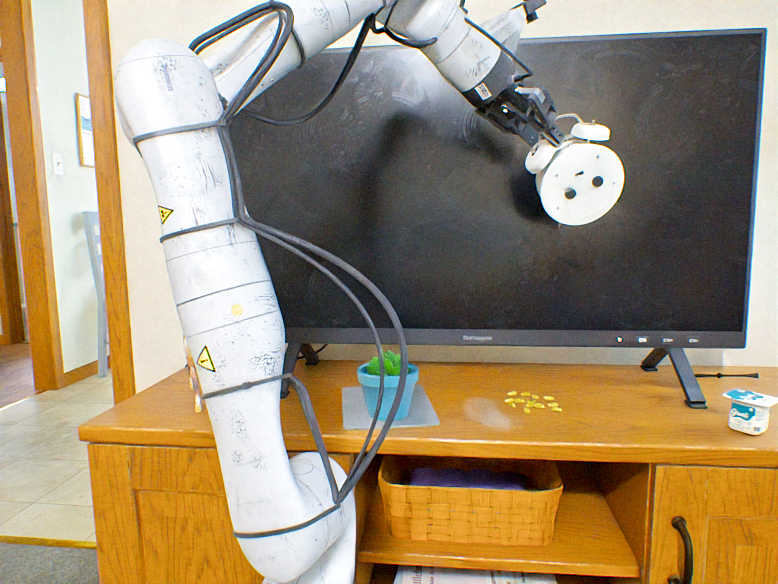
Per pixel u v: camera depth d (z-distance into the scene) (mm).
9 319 3970
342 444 809
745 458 743
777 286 1134
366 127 1007
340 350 1264
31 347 2858
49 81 2829
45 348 2849
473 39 675
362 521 911
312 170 1029
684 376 940
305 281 1059
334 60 998
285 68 593
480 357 1227
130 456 856
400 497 877
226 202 497
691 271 973
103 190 1271
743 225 952
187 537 864
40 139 2753
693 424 829
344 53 994
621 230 978
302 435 816
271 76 592
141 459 854
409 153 1004
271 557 481
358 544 873
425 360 1243
